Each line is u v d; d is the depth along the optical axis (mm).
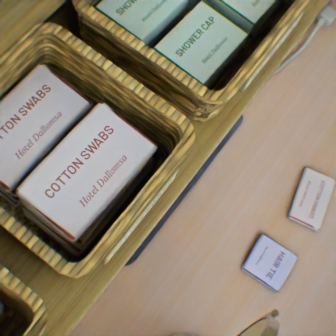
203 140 445
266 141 862
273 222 817
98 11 425
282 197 833
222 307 762
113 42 413
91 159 375
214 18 438
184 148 374
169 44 423
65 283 390
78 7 402
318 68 926
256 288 778
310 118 888
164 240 784
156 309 748
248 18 443
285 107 888
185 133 378
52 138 386
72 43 390
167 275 767
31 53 398
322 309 780
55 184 365
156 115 389
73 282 391
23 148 380
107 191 368
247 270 776
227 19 439
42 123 388
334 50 945
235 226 806
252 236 804
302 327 767
